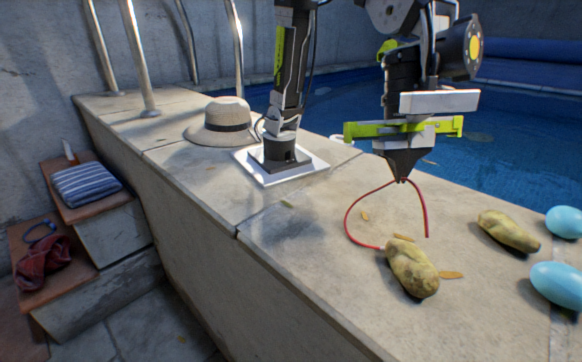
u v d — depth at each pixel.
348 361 0.406
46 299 0.979
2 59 1.094
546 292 0.367
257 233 0.482
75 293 1.062
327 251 0.449
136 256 1.205
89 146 1.450
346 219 0.500
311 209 0.551
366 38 3.096
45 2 1.118
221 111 0.834
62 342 1.104
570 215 0.480
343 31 2.719
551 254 0.463
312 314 0.431
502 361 0.308
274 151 0.668
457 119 0.389
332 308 0.360
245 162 0.702
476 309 0.365
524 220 0.545
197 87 1.556
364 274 0.410
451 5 0.333
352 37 2.880
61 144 1.354
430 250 0.460
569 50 2.323
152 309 1.261
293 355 0.555
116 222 1.071
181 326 1.195
